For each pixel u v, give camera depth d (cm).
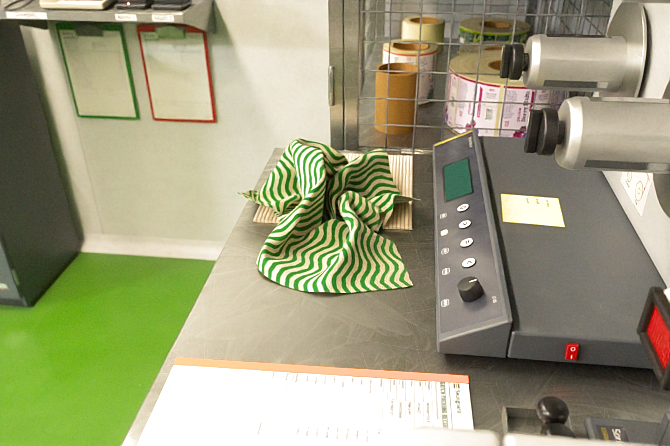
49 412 173.0
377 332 66.7
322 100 205.0
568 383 60.1
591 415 56.6
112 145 223.4
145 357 191.9
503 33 157.1
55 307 213.6
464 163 92.0
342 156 90.2
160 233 241.3
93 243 245.8
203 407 57.4
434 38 166.8
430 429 30.5
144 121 216.9
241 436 54.5
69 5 171.0
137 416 56.8
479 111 113.1
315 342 65.3
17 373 186.2
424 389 59.2
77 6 171.0
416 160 104.4
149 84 208.1
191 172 225.3
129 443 54.2
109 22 199.9
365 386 59.6
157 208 235.3
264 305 70.8
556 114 60.1
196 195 230.2
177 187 229.4
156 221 238.5
